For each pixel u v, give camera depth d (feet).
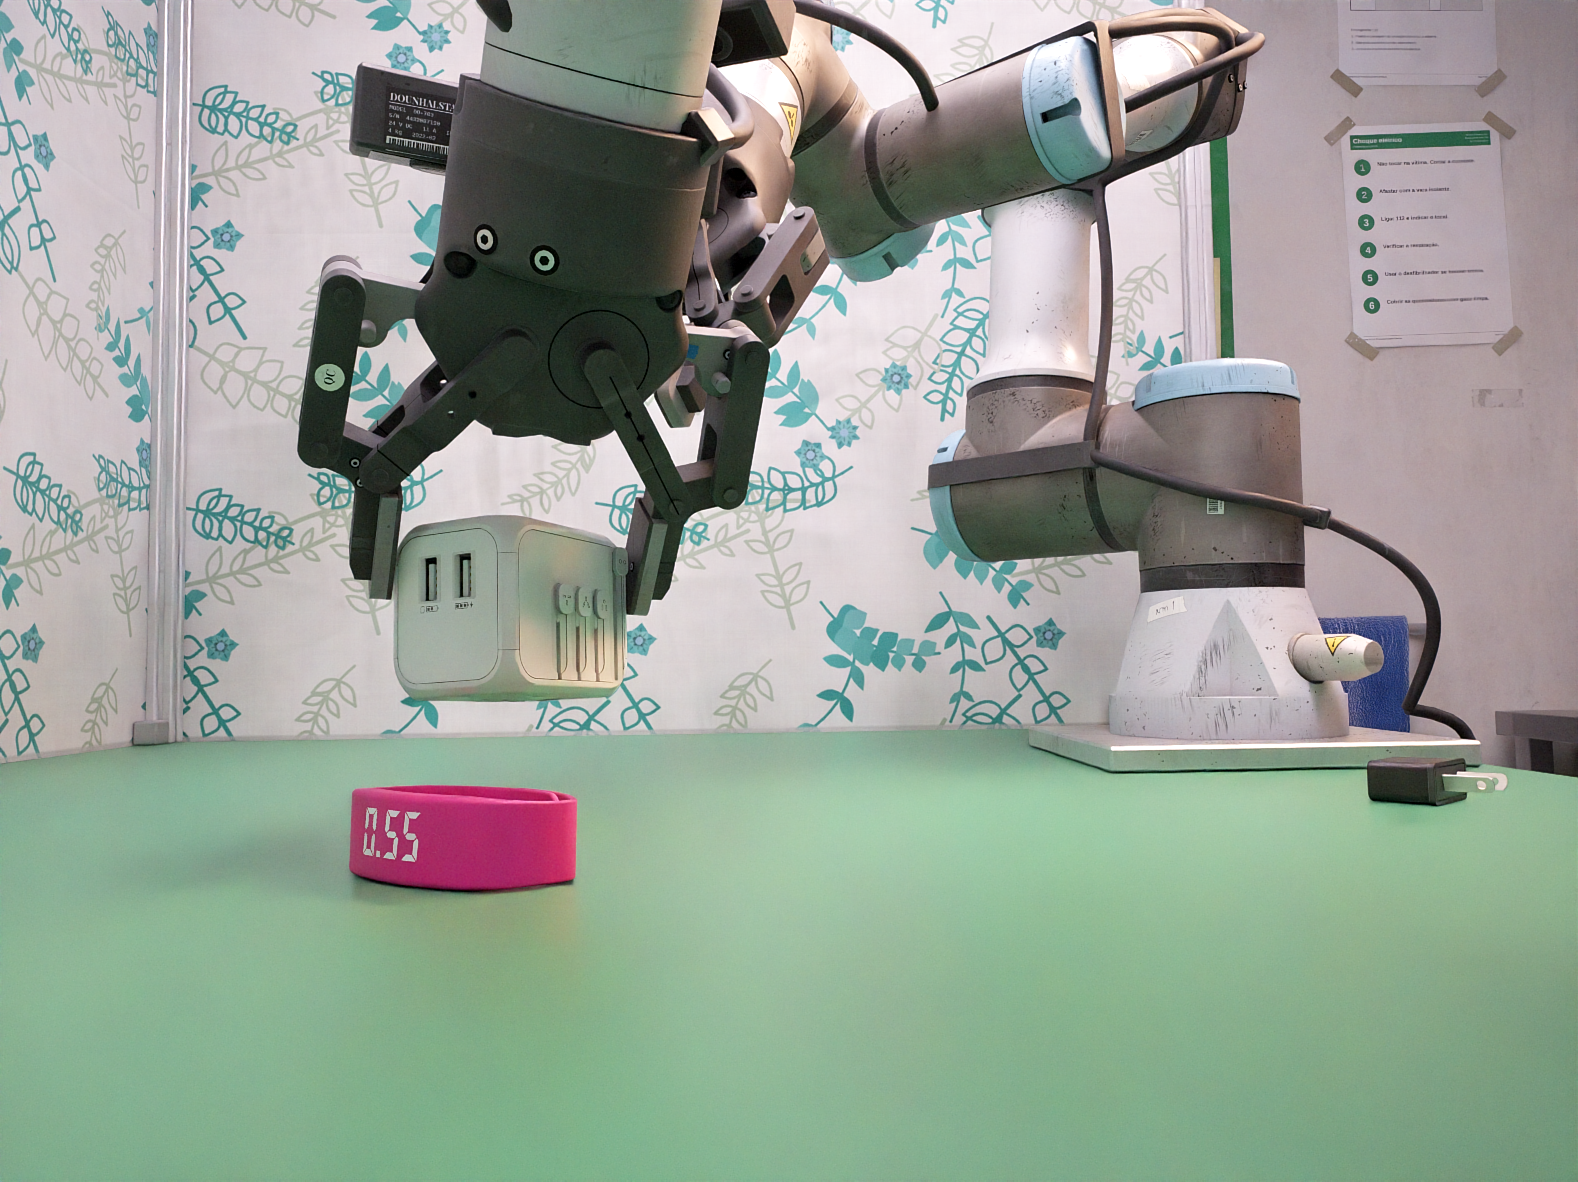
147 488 3.097
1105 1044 0.599
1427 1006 0.655
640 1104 0.527
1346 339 5.237
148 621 3.086
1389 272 5.258
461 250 1.136
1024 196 1.994
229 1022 0.656
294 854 1.237
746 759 2.335
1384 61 5.312
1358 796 1.605
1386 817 1.399
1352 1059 0.572
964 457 2.513
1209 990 0.692
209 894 1.026
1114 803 1.566
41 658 2.635
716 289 1.593
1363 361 5.242
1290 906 0.917
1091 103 1.845
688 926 0.877
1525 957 0.756
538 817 1.032
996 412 2.467
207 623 3.153
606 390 1.236
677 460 3.217
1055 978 0.722
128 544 3.001
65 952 0.824
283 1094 0.545
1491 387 5.237
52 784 2.024
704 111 1.138
